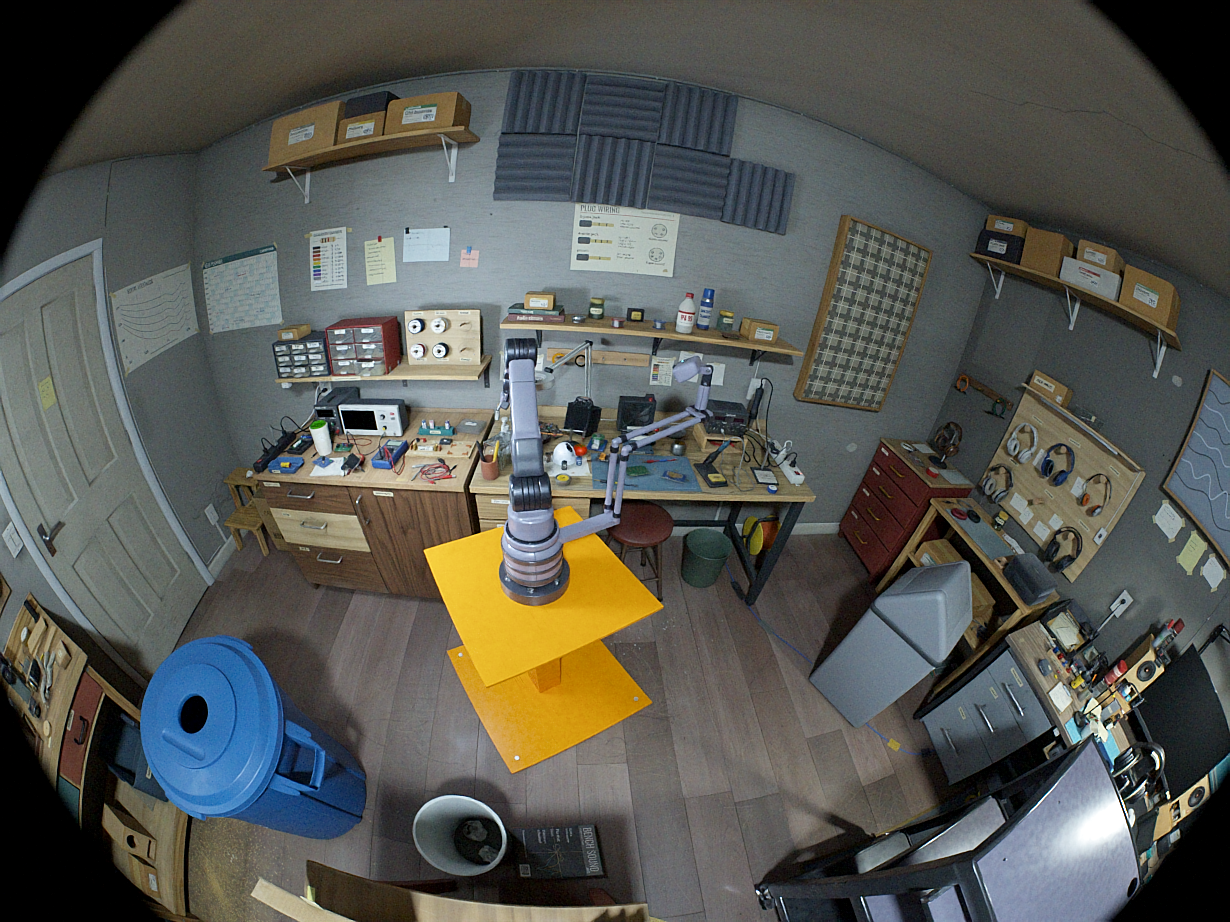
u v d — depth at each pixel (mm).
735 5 485
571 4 535
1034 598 1115
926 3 220
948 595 1089
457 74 942
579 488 1448
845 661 1452
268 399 1625
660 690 1584
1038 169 666
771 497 1556
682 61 899
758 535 2248
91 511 601
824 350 1800
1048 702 749
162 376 1051
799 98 1026
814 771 1253
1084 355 1082
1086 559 1058
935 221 1453
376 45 562
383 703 1292
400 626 1639
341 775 821
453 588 1075
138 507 934
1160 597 603
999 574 1317
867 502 2312
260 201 1037
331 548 1502
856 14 377
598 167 1278
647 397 1747
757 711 1515
